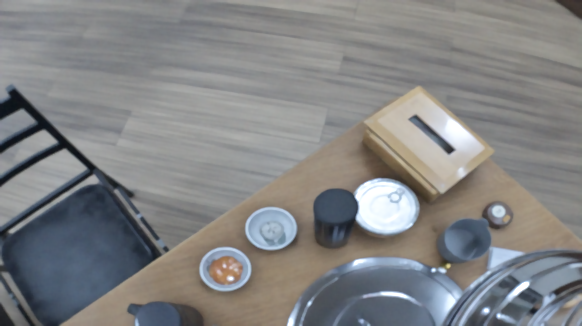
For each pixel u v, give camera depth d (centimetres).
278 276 86.3
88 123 183.3
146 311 68.3
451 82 190.1
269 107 185.2
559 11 210.5
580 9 204.3
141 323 67.4
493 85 189.6
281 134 180.0
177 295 84.6
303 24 203.9
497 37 201.4
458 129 87.2
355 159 96.6
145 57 197.4
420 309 81.9
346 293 83.5
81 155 121.9
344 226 68.5
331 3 209.6
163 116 184.1
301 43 199.1
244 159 175.7
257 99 186.9
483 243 84.8
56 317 106.5
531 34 202.8
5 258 113.2
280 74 192.0
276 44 199.0
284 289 85.2
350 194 68.8
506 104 185.5
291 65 194.0
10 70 197.2
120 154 177.0
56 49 201.5
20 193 169.9
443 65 194.0
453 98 186.7
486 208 90.1
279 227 89.2
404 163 86.2
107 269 112.7
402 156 86.0
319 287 84.5
